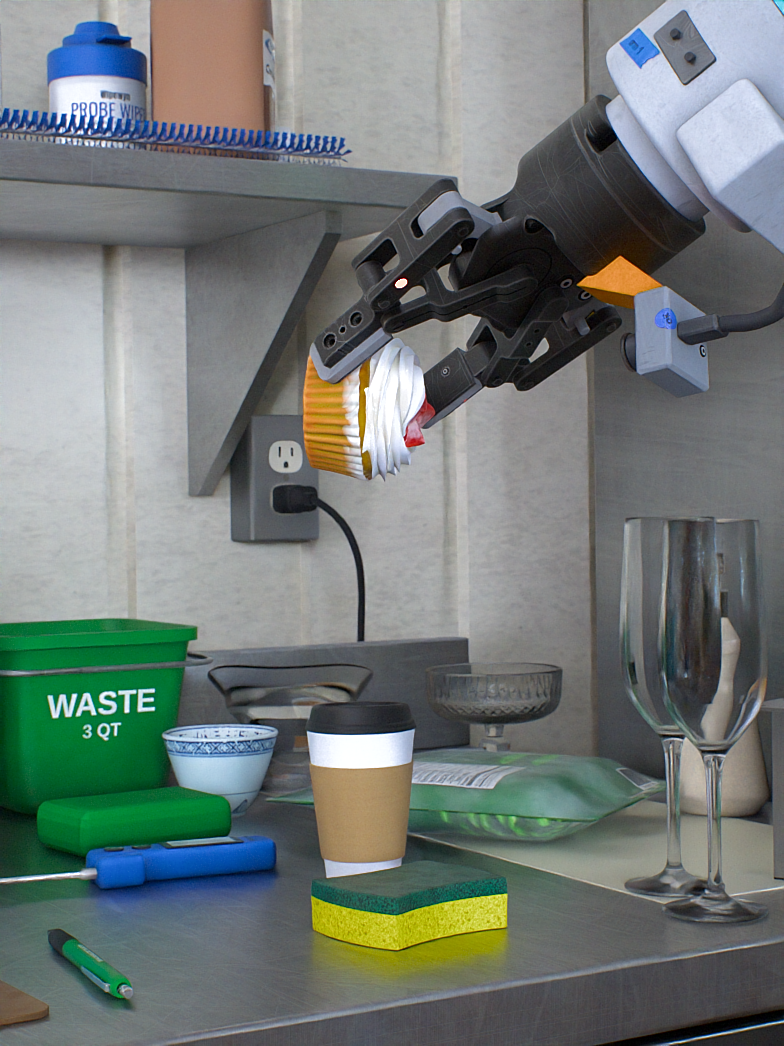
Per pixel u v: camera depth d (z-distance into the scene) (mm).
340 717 1136
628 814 1396
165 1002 896
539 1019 936
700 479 1570
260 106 1560
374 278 827
